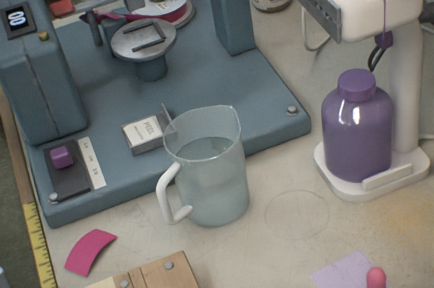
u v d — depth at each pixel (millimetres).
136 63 959
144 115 923
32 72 835
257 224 804
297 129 884
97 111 943
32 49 827
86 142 901
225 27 955
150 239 811
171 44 932
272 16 1098
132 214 842
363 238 769
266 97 915
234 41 970
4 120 1006
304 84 970
